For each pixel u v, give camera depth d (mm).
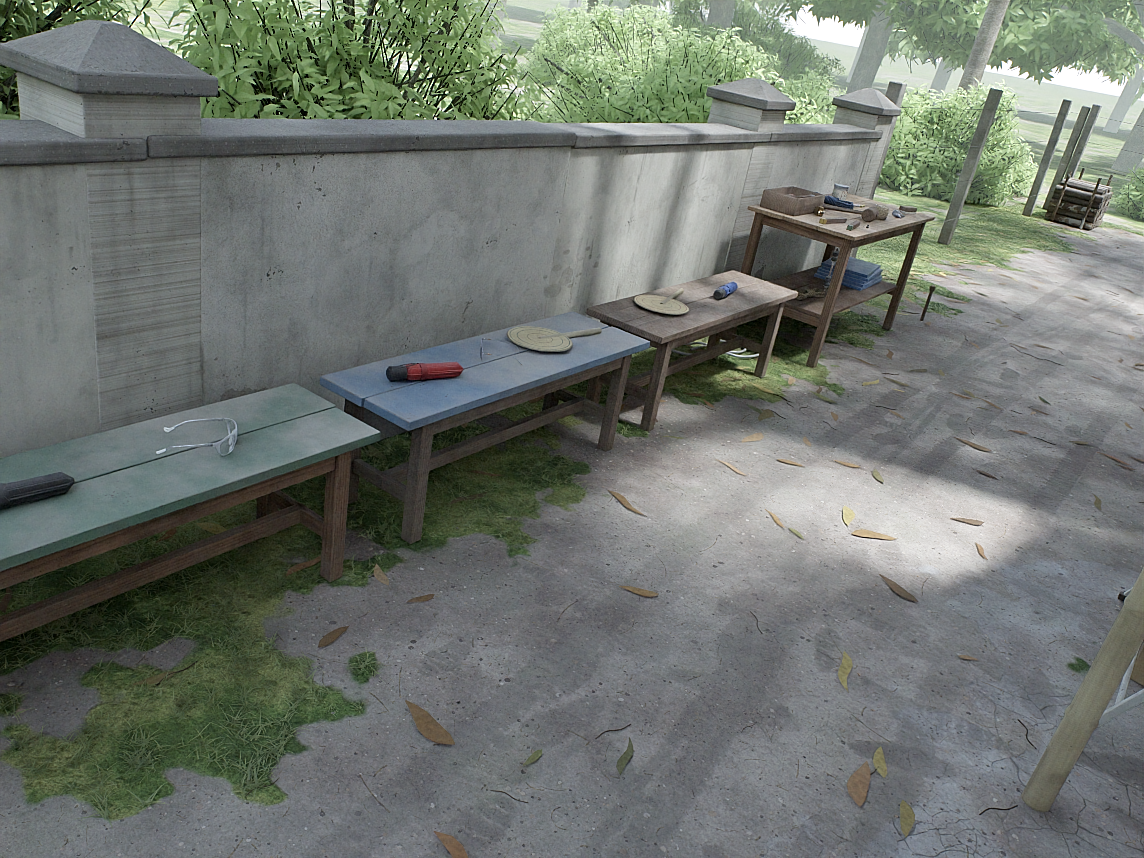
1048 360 5818
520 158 3384
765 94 4751
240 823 1830
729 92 4805
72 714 2003
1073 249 9920
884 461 3969
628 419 3913
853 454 3981
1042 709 2597
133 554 2524
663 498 3336
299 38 4834
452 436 3497
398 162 2922
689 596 2804
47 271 2181
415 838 1867
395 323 3191
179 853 1749
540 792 2027
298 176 2641
